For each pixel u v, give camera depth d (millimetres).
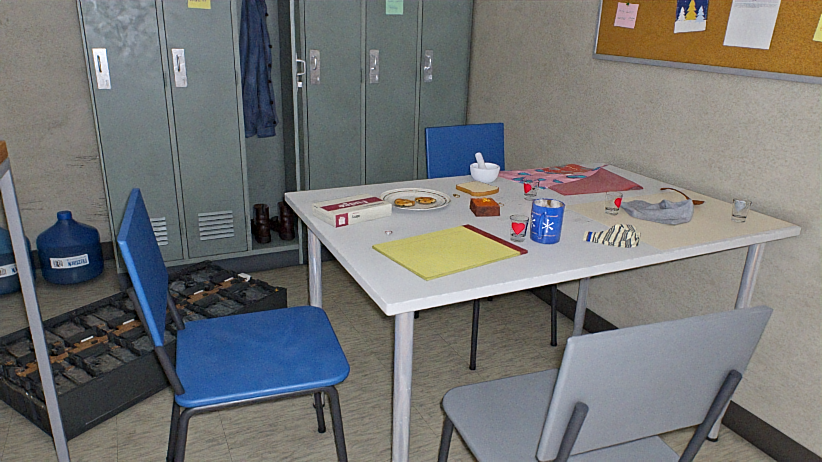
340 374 1417
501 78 2934
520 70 2788
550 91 2612
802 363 1740
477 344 2448
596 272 1364
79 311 2301
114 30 2433
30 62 2723
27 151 2830
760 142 1774
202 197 2799
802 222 1690
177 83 2594
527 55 2727
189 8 2524
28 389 1865
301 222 2771
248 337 1562
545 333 2550
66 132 2874
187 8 2521
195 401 1308
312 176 2999
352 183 3106
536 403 1333
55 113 2829
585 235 1530
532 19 2663
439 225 1581
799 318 1732
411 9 2942
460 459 1813
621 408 954
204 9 2549
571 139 2526
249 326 1616
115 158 2586
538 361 2342
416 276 1271
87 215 3031
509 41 2838
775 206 1756
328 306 2722
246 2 2945
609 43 2251
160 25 2500
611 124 2308
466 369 2273
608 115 2317
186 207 2782
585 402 914
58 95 2811
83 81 2836
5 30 2646
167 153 2671
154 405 2012
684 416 1029
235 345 1523
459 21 3072
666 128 2076
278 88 3229
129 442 1839
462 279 1264
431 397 2101
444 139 2407
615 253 1431
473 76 3163
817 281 1673
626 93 2221
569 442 928
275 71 3194
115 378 1929
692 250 1487
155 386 2067
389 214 1636
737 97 1823
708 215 1730
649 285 2233
